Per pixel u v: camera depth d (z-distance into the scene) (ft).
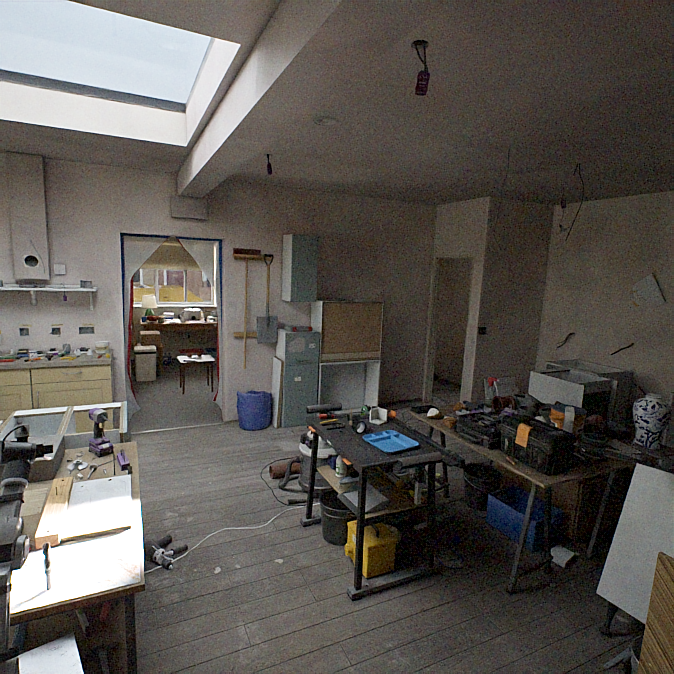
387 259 18.116
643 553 7.116
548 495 8.343
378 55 4.246
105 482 6.275
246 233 15.507
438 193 15.855
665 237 13.862
